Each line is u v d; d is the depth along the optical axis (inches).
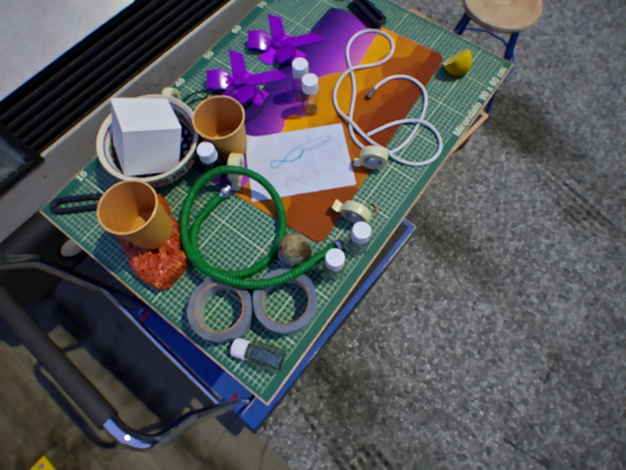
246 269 27.98
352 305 52.05
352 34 36.04
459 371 55.85
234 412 47.94
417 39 35.84
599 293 59.26
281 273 26.65
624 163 66.85
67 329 58.92
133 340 58.19
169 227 27.28
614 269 60.49
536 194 65.14
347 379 55.78
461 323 58.15
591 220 63.36
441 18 78.97
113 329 58.80
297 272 25.94
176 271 27.38
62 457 52.92
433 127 32.12
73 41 31.75
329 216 29.83
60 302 60.36
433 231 63.23
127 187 25.53
